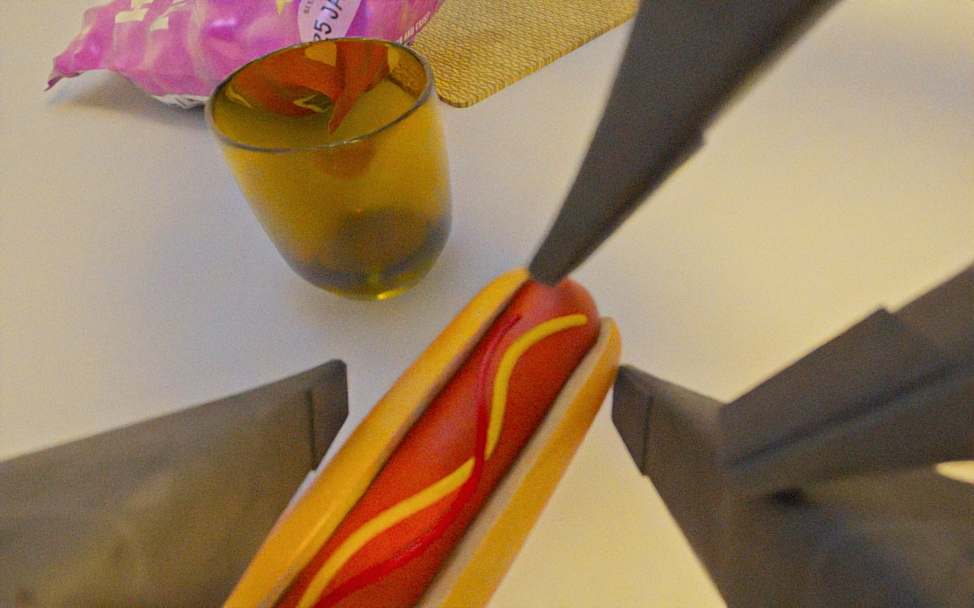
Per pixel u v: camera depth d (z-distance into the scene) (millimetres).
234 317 201
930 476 59
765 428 54
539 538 142
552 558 138
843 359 53
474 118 291
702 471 73
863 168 243
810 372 56
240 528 69
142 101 326
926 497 53
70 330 201
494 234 225
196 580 58
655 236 219
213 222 241
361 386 177
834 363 54
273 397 86
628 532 142
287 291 209
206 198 254
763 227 220
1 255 233
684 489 79
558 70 325
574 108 293
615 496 148
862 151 252
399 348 187
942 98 280
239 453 69
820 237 214
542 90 309
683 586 132
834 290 195
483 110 297
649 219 227
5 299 214
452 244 223
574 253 55
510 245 220
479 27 366
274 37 228
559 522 144
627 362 178
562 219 54
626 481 151
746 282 200
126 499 51
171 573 53
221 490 63
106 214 250
